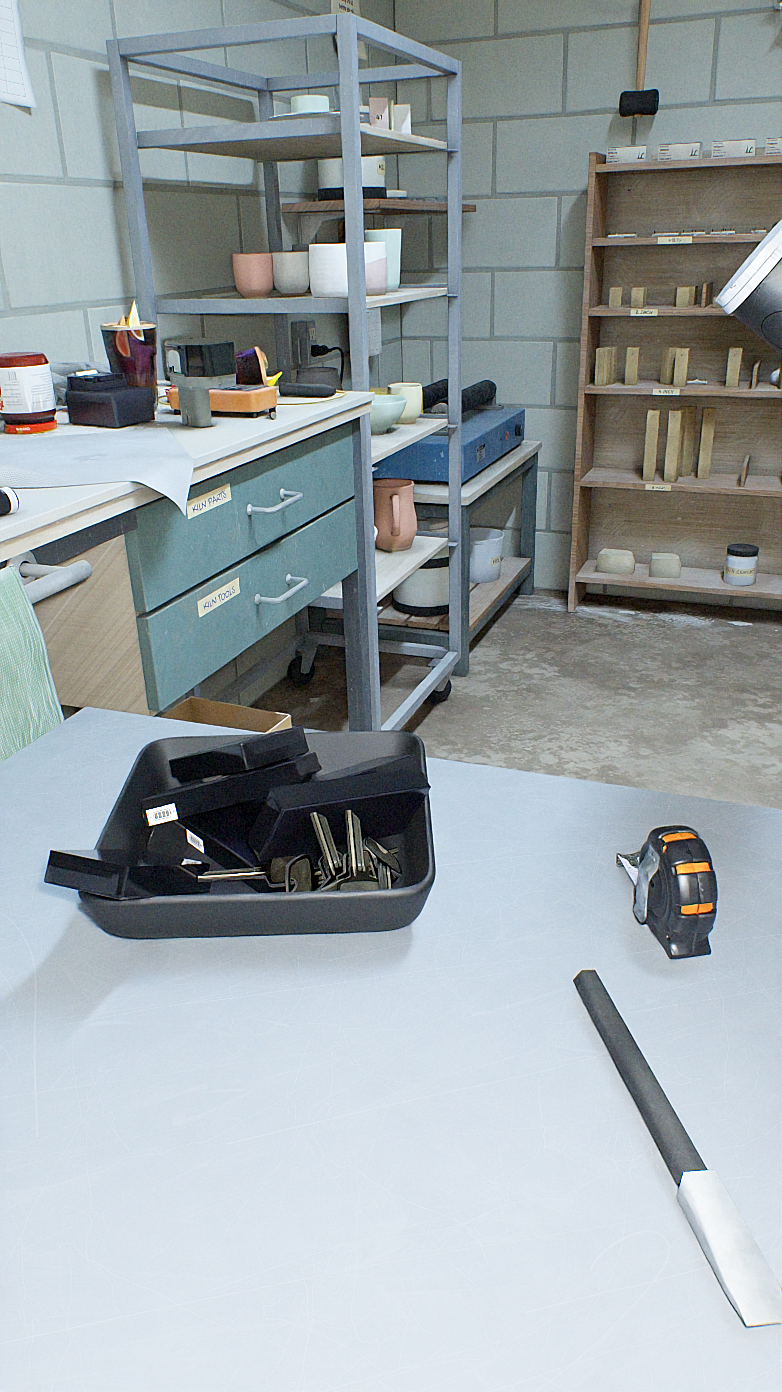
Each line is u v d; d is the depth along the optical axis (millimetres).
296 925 561
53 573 956
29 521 977
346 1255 401
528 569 3315
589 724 2482
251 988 546
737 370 2822
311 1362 363
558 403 3175
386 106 1909
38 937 591
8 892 633
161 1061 499
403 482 2366
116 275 1915
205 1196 427
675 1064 487
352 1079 484
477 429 2796
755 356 2910
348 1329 373
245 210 2307
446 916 599
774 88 2653
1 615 873
